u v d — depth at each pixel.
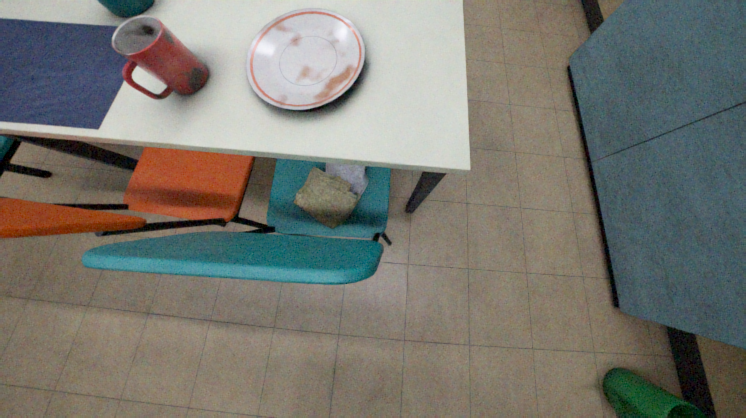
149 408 0.820
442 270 1.009
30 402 0.808
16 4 0.434
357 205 0.624
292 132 0.365
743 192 0.609
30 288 0.923
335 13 0.422
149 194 0.612
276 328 0.918
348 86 0.372
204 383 0.851
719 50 0.676
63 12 0.430
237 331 0.909
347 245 0.339
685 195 0.738
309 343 0.907
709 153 0.685
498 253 1.039
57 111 0.362
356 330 0.927
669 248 0.771
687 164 0.738
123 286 0.941
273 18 0.440
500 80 1.339
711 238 0.666
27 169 0.997
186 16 0.435
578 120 1.274
